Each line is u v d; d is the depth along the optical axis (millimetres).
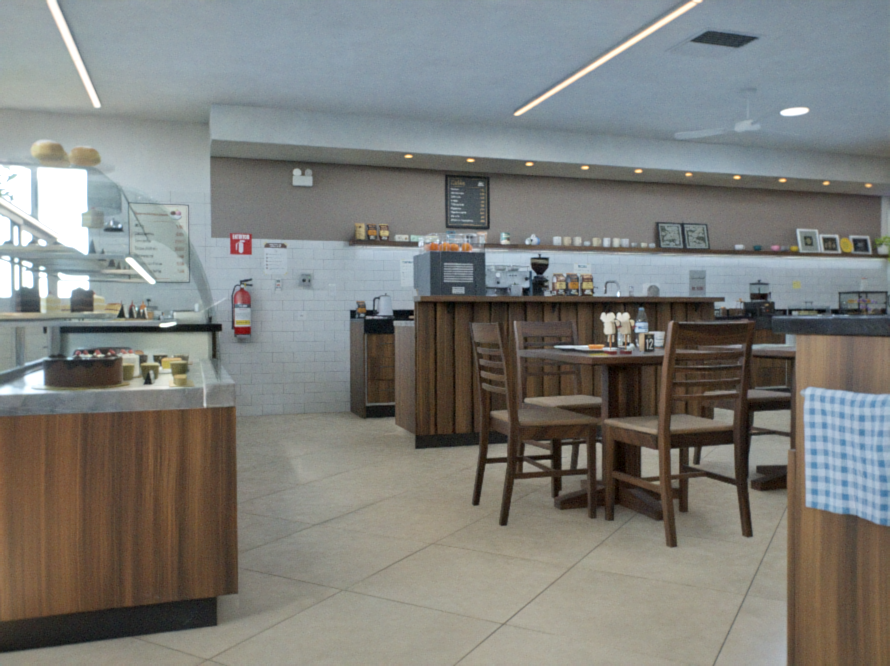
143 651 2107
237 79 5766
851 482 1081
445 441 5407
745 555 2921
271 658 2059
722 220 8885
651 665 2004
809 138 7795
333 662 2033
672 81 5879
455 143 7087
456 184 7828
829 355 1182
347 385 7522
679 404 5988
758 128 6086
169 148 6953
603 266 8400
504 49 5156
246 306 7032
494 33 4865
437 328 5341
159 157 6928
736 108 6654
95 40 4945
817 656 1213
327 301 7442
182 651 2107
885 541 1091
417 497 3900
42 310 2515
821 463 1135
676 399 3065
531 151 7333
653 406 5913
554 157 7412
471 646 2127
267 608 2415
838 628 1173
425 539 3160
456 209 7834
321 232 7409
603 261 8399
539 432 3388
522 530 3283
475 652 2088
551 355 3612
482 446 3721
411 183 7685
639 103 6480
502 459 3761
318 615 2355
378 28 4769
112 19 4601
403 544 3090
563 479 4310
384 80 5812
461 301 5309
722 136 7686
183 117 6840
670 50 5172
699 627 2247
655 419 3401
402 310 7659
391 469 4626
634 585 2602
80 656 2078
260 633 2223
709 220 8828
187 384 2302
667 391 3036
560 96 6261
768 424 6452
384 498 3882
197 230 7046
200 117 6844
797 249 9050
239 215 7161
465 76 5727
